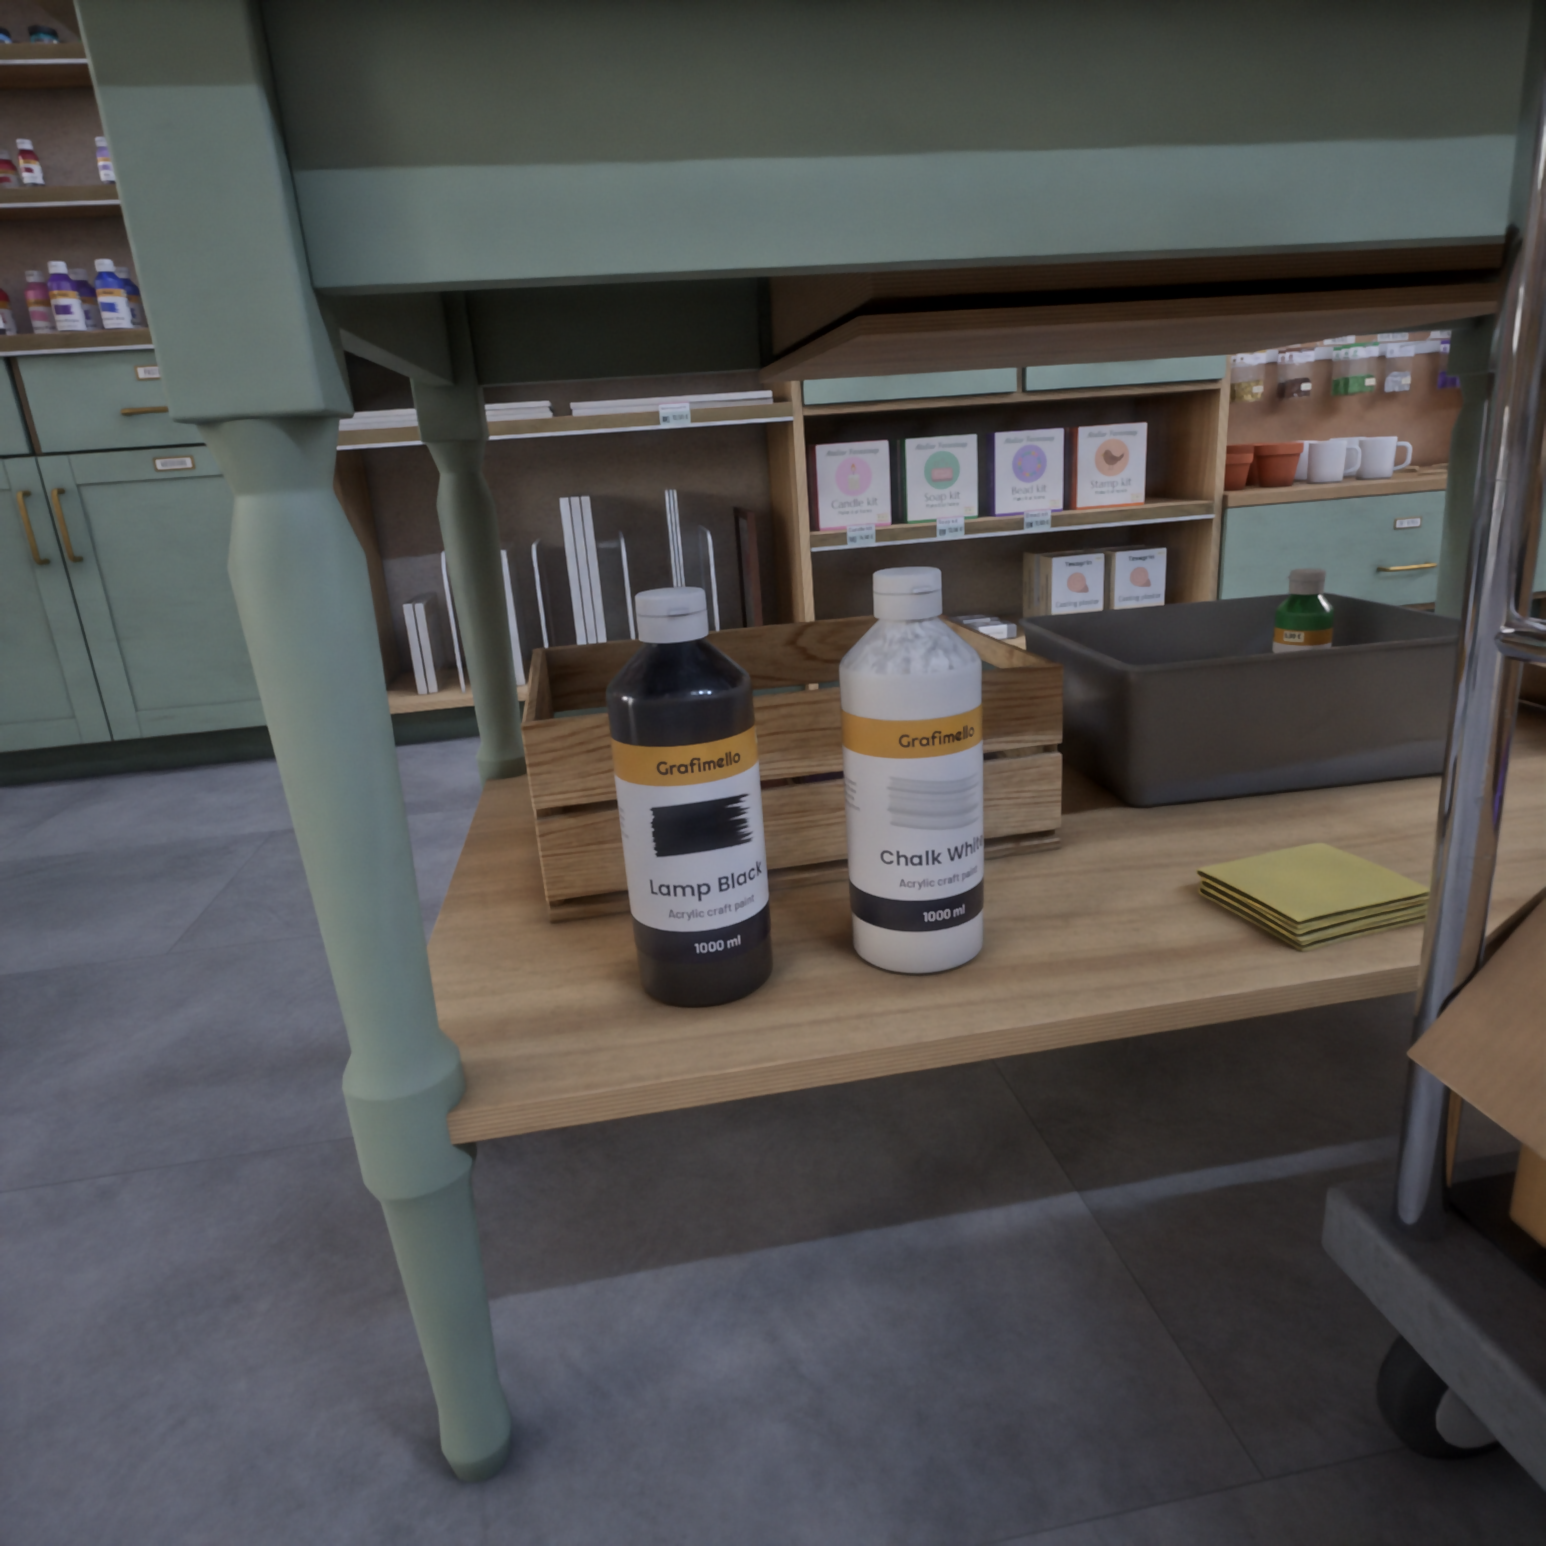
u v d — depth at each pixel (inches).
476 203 16.78
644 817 23.11
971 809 24.34
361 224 16.59
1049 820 31.72
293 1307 29.43
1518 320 15.63
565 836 28.72
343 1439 25.29
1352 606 41.87
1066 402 104.21
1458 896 18.42
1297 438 109.45
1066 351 35.87
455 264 16.98
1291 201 18.97
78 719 81.85
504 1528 22.92
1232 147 18.52
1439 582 49.62
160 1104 39.54
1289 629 40.34
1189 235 18.84
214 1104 39.31
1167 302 26.56
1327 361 107.58
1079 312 26.26
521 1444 24.85
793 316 35.97
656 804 22.85
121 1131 38.04
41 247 86.02
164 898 59.32
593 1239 31.21
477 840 36.26
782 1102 37.09
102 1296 30.31
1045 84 17.70
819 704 29.14
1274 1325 26.68
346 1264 30.89
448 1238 21.87
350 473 89.31
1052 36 17.51
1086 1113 35.38
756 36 16.77
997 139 17.82
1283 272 27.75
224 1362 27.74
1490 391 16.26
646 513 100.40
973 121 17.68
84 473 77.00
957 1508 22.68
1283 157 18.72
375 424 81.01
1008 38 17.40
